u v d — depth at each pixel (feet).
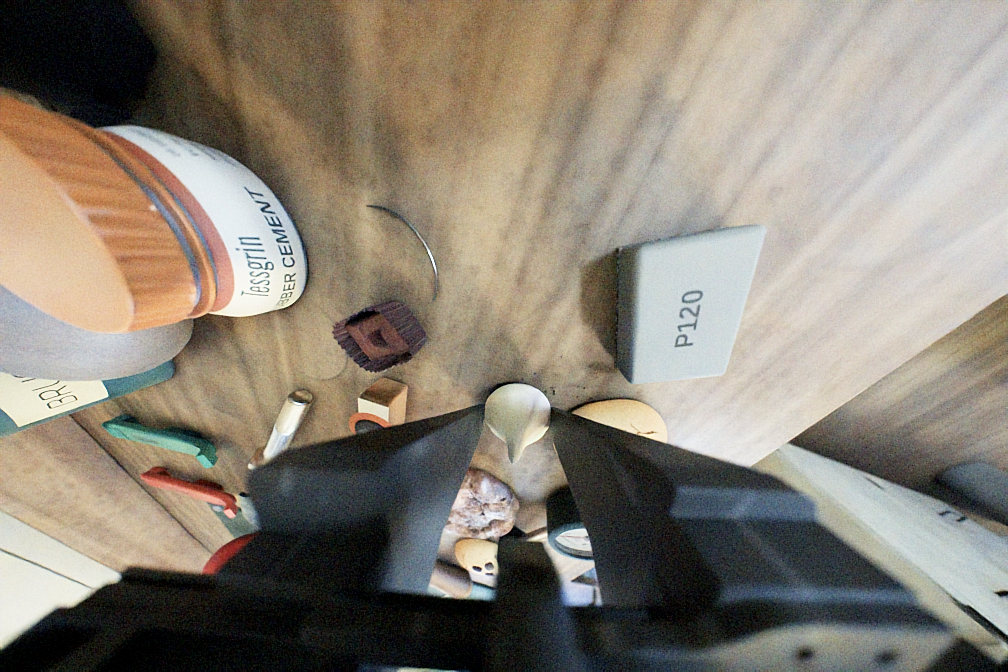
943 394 3.071
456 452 0.248
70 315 0.200
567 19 0.189
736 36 0.182
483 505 0.523
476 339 0.355
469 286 0.315
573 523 0.430
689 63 0.192
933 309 0.258
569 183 0.246
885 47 0.174
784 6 0.171
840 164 0.210
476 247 0.290
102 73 0.220
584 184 0.244
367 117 0.238
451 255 0.298
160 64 0.234
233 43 0.220
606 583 0.188
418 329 0.340
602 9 0.184
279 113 0.244
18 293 0.195
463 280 0.312
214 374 0.476
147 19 0.218
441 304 0.333
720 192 0.233
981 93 0.178
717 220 0.245
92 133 0.173
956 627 1.587
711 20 0.179
